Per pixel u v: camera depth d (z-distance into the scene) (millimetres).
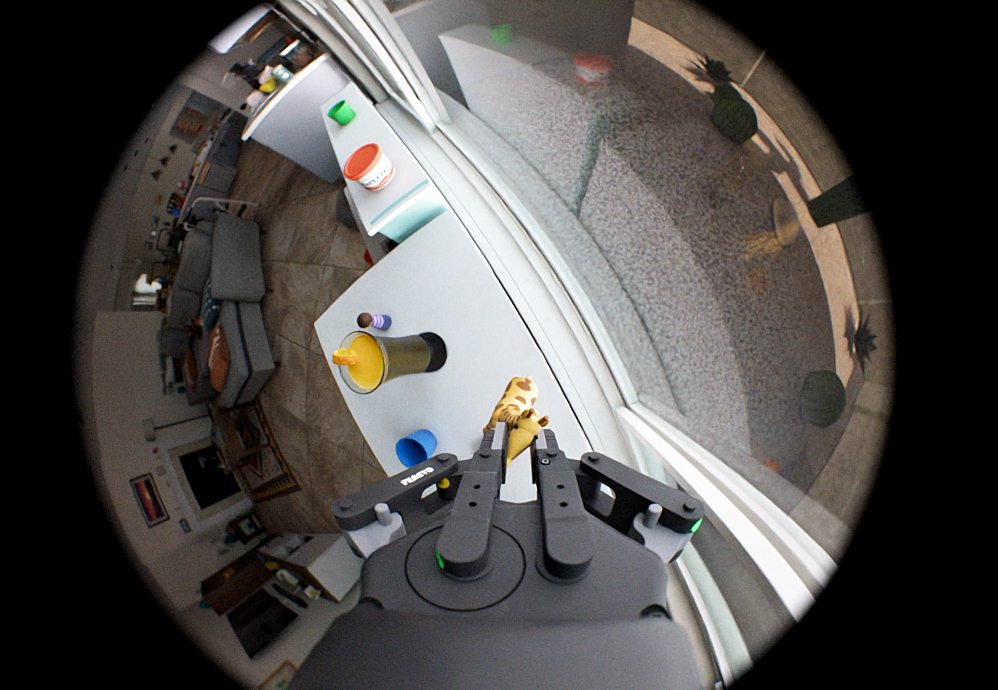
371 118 292
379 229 307
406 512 76
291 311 1453
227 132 1391
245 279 1192
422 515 82
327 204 1333
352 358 201
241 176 1850
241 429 1624
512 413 162
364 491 73
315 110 603
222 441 1282
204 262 1025
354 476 1414
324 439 1451
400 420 374
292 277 1439
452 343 345
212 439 1455
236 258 1124
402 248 353
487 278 328
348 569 1188
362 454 1373
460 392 348
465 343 341
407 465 322
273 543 1460
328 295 1350
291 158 793
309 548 1251
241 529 1697
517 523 60
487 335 334
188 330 1132
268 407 1627
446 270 340
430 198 309
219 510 1522
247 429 1602
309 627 572
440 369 352
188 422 1820
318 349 1396
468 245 331
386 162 258
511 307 324
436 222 339
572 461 98
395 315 363
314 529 1675
